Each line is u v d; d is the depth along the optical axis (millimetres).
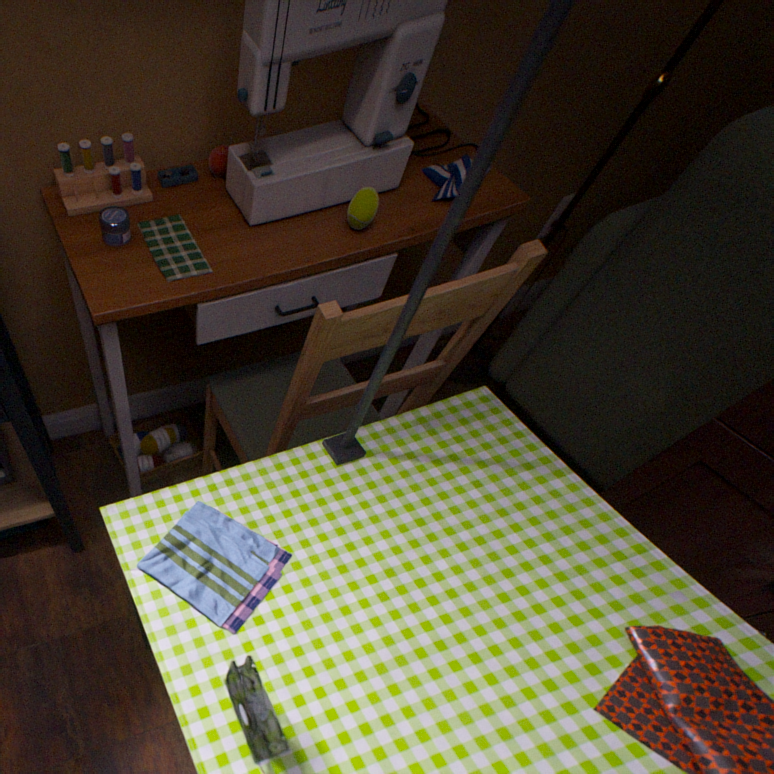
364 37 935
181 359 1701
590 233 1375
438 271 1790
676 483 1007
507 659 643
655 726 605
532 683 628
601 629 664
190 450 1679
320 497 769
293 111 1221
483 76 1333
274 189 1036
